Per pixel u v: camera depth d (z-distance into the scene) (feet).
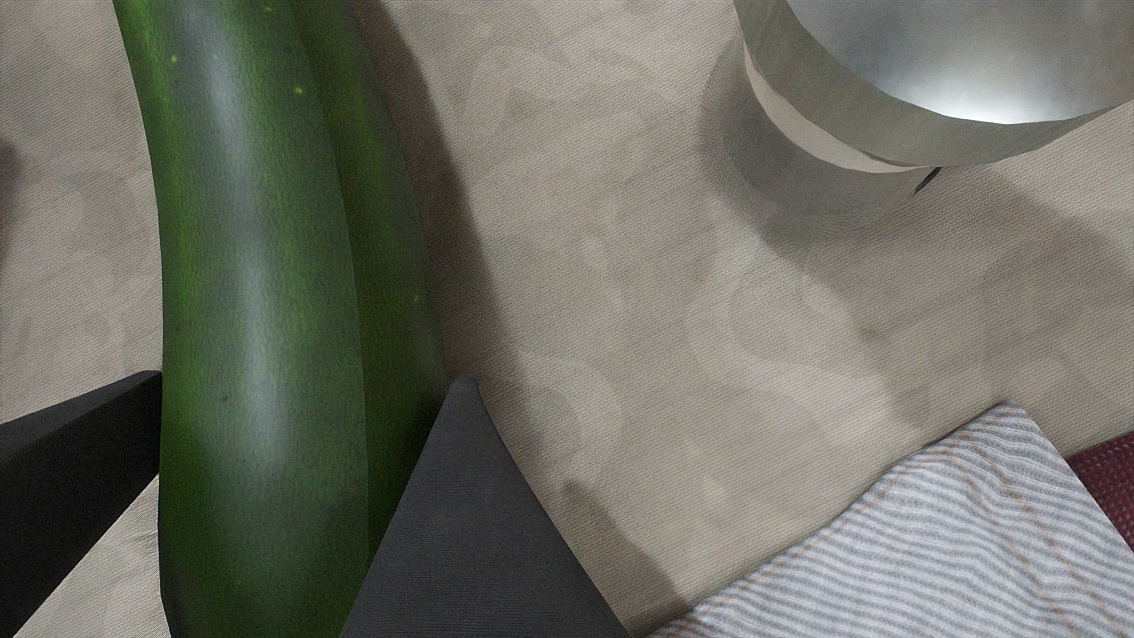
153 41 0.415
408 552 0.244
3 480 0.306
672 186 0.520
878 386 0.501
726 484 0.505
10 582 0.310
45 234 0.556
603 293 0.520
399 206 0.437
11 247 0.557
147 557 0.535
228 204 0.392
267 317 0.376
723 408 0.509
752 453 0.505
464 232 0.530
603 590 0.508
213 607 0.345
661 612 0.504
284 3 0.419
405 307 0.411
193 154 0.404
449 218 0.532
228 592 0.343
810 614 0.480
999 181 0.503
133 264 0.549
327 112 0.414
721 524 0.504
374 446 0.370
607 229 0.522
